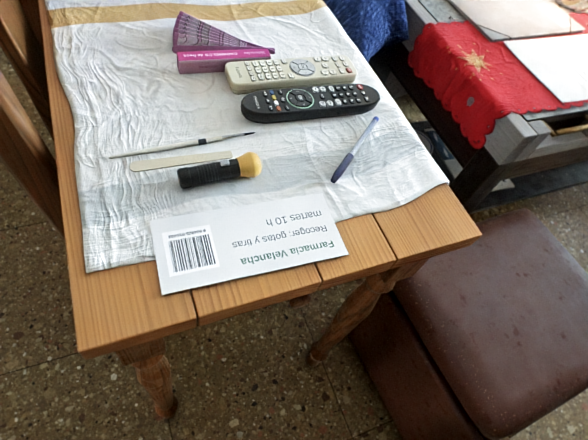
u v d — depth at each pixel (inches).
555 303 32.95
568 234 58.90
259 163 18.72
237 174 18.65
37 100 23.35
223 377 40.31
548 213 60.57
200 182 18.17
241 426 38.20
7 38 20.00
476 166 36.18
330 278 17.23
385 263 18.16
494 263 34.20
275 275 16.85
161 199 17.91
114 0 25.34
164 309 15.30
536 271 34.42
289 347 43.05
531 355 30.07
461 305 31.40
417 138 22.87
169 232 16.98
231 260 16.77
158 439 36.51
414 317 31.54
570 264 35.66
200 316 15.41
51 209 21.46
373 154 21.70
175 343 41.32
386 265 18.42
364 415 40.57
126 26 24.13
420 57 38.97
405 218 19.70
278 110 21.09
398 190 20.52
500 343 30.19
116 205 17.33
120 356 18.02
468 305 31.49
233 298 16.00
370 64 47.54
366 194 20.03
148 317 15.04
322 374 42.09
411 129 23.18
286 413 39.47
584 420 44.09
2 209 46.18
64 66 21.38
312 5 28.79
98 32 23.40
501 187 52.93
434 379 31.46
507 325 31.08
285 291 16.56
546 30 40.72
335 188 19.93
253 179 19.39
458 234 19.71
